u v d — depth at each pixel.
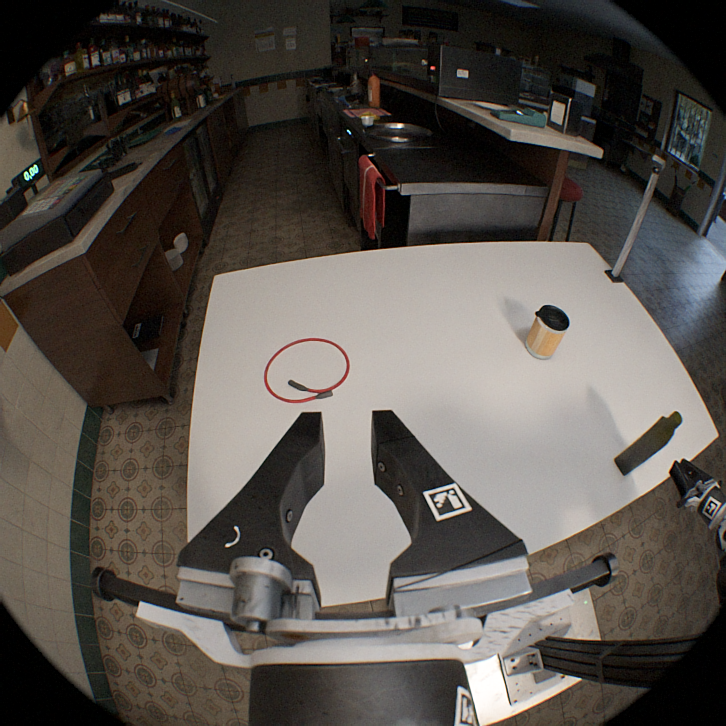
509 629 0.067
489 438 0.622
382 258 0.973
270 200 2.776
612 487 0.530
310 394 0.692
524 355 0.745
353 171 1.697
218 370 0.733
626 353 0.743
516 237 1.110
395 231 1.420
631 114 3.403
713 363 1.564
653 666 0.147
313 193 2.818
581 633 0.499
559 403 0.661
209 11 2.568
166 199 1.465
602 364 0.723
